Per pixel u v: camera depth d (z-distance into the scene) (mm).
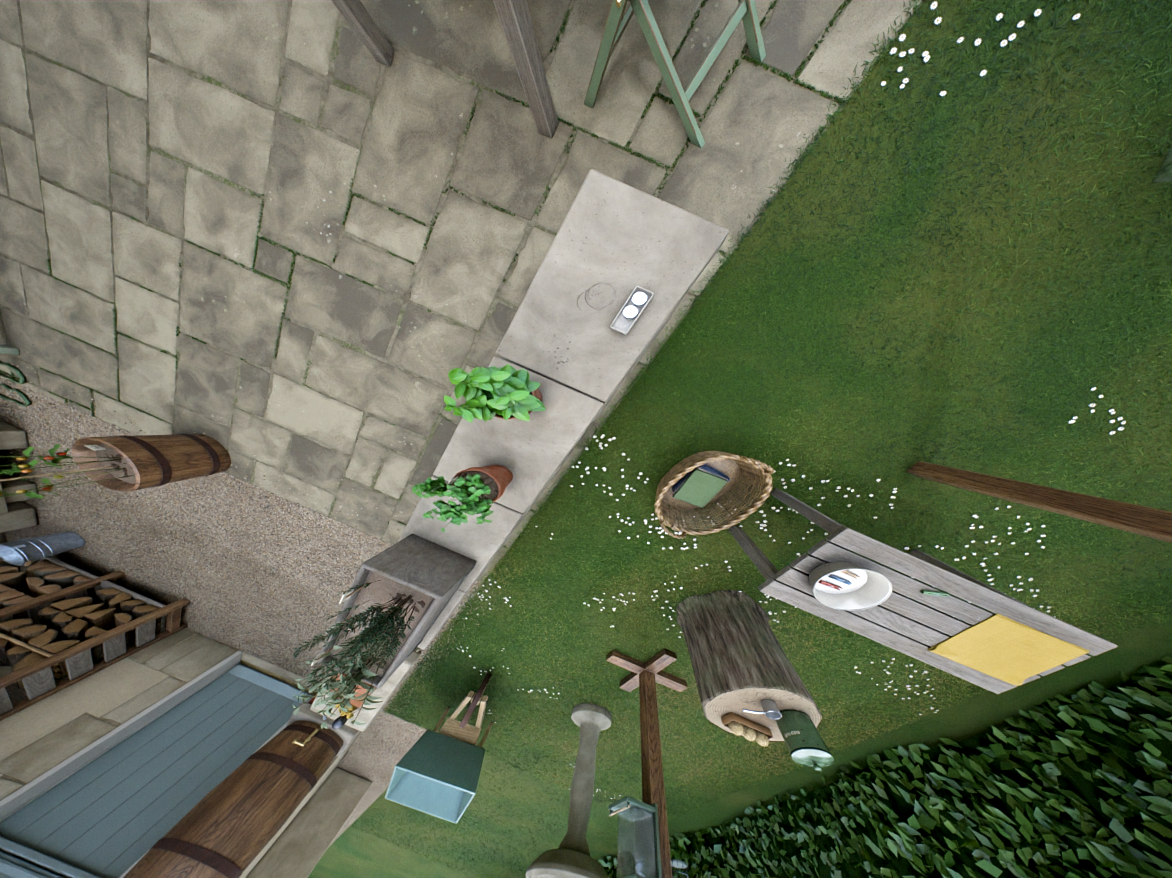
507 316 1192
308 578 1982
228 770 1996
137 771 1857
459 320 1225
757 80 856
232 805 1537
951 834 1440
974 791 1443
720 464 1267
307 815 2656
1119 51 747
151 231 1283
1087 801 1259
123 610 2141
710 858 2196
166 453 1451
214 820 1481
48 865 1503
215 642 2433
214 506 1863
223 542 1978
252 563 2013
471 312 1206
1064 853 1177
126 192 1238
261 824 1540
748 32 795
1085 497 729
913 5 767
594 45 879
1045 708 1465
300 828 2582
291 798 1667
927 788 1540
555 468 841
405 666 1402
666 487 1105
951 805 1452
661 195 982
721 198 962
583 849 1393
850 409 1128
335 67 988
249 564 2022
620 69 889
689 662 1731
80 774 1772
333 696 917
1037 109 796
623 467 1352
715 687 1099
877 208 912
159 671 2161
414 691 2282
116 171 1214
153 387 1590
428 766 1646
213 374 1503
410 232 1133
